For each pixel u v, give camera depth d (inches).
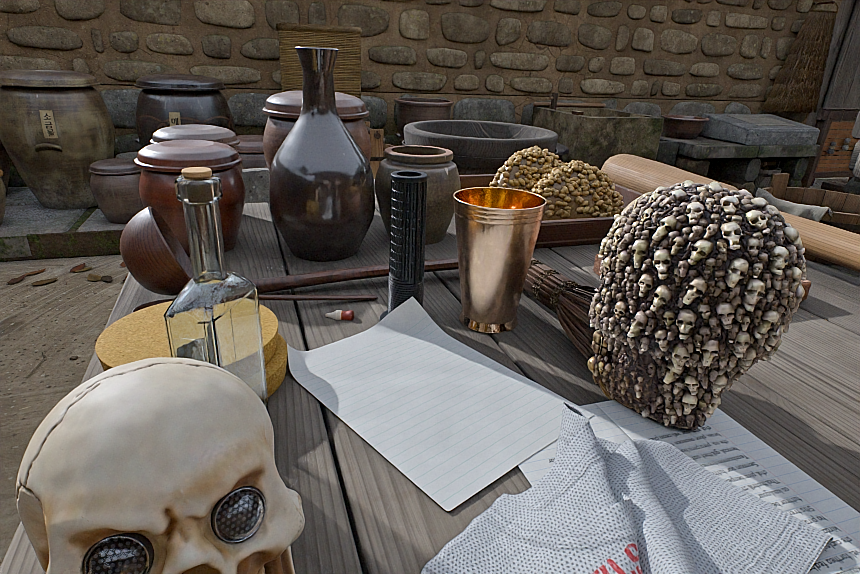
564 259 28.37
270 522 8.47
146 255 19.53
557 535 10.96
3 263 85.90
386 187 28.03
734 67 158.49
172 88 93.68
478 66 134.09
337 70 105.85
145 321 16.83
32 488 7.42
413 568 10.96
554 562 10.47
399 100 118.87
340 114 29.64
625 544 10.38
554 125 130.99
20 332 66.30
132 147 116.14
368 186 25.82
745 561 11.19
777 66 163.30
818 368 19.10
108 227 89.99
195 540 7.36
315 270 25.45
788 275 12.33
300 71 104.39
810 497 13.22
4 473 44.99
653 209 13.72
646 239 13.53
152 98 94.81
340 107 29.58
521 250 18.97
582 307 19.39
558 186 31.37
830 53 169.29
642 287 13.50
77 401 7.96
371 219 26.84
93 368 17.05
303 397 16.12
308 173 24.13
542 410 15.95
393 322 20.26
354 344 19.15
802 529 11.92
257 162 93.72
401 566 10.99
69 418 7.67
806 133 141.66
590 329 18.22
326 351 18.62
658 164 37.53
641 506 11.46
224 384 8.71
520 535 11.40
